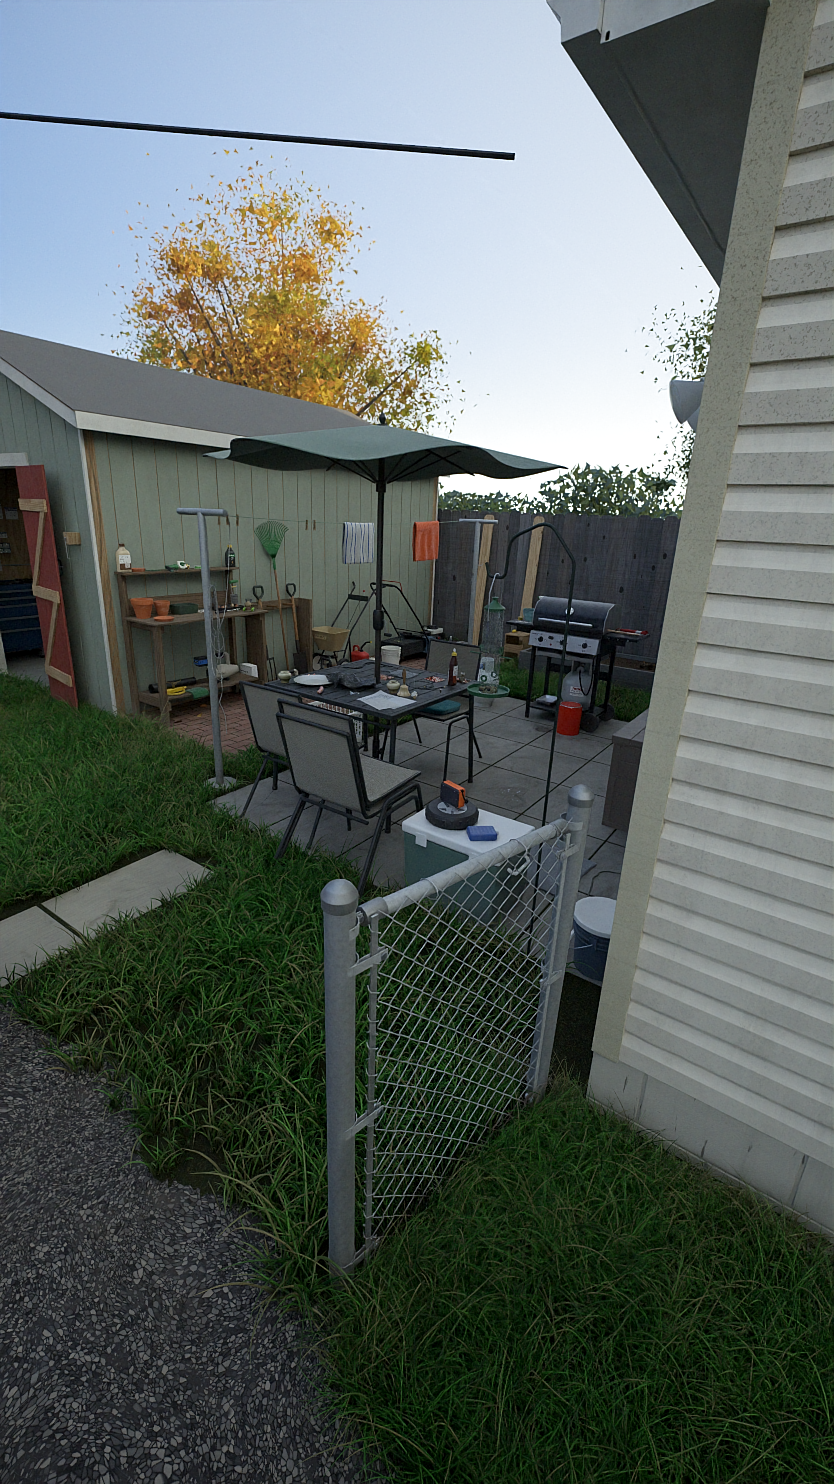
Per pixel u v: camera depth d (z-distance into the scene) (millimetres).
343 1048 1238
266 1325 1412
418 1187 1718
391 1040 2100
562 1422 1254
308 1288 1471
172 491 5303
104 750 4404
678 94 1355
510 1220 1557
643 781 1603
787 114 1139
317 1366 1349
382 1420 1252
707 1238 1623
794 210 1170
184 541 5498
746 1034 1617
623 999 1796
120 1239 1567
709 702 1478
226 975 2389
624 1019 1811
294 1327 1411
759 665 1396
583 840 1681
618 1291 1430
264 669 5920
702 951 1630
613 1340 1344
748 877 1517
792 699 1369
